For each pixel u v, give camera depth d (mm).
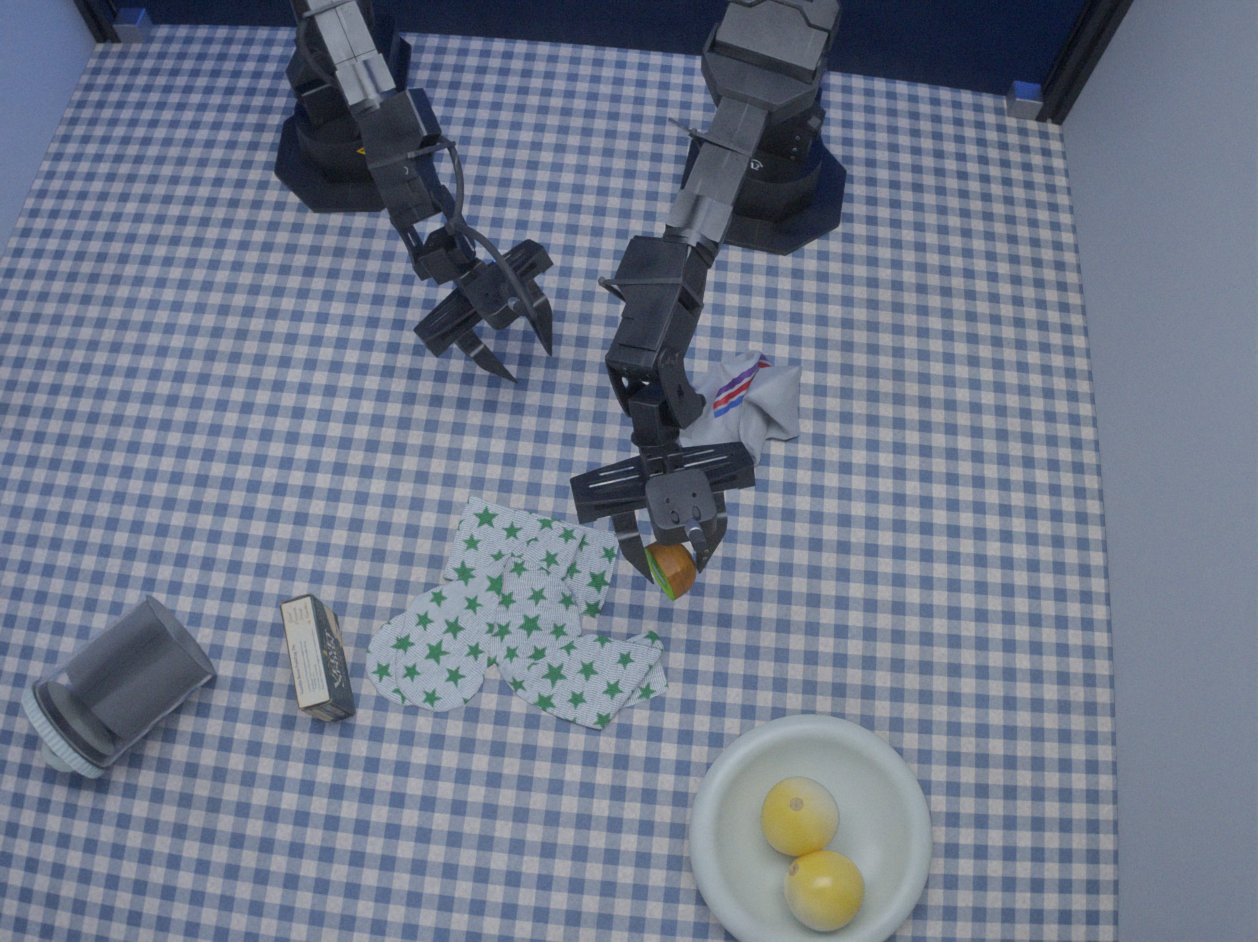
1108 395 1103
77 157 1222
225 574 1027
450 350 1132
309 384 1111
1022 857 949
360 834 938
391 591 1028
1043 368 1153
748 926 881
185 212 1192
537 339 1141
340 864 926
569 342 1141
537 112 1264
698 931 917
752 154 786
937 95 1302
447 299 978
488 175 1224
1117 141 1115
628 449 1095
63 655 987
